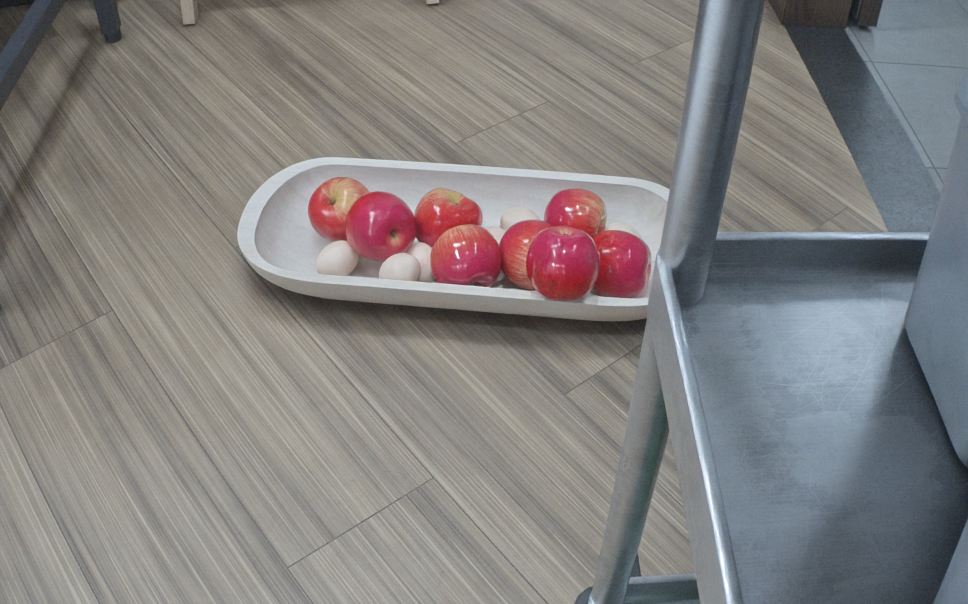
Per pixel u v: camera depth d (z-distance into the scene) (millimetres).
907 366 420
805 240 447
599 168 1346
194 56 1568
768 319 441
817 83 1510
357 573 923
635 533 602
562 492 986
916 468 382
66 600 893
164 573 919
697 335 434
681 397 392
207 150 1384
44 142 1413
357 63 1538
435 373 1095
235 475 1000
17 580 906
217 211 1289
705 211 403
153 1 1714
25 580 906
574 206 1145
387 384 1084
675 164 399
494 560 933
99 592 901
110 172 1355
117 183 1337
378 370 1098
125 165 1365
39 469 1000
